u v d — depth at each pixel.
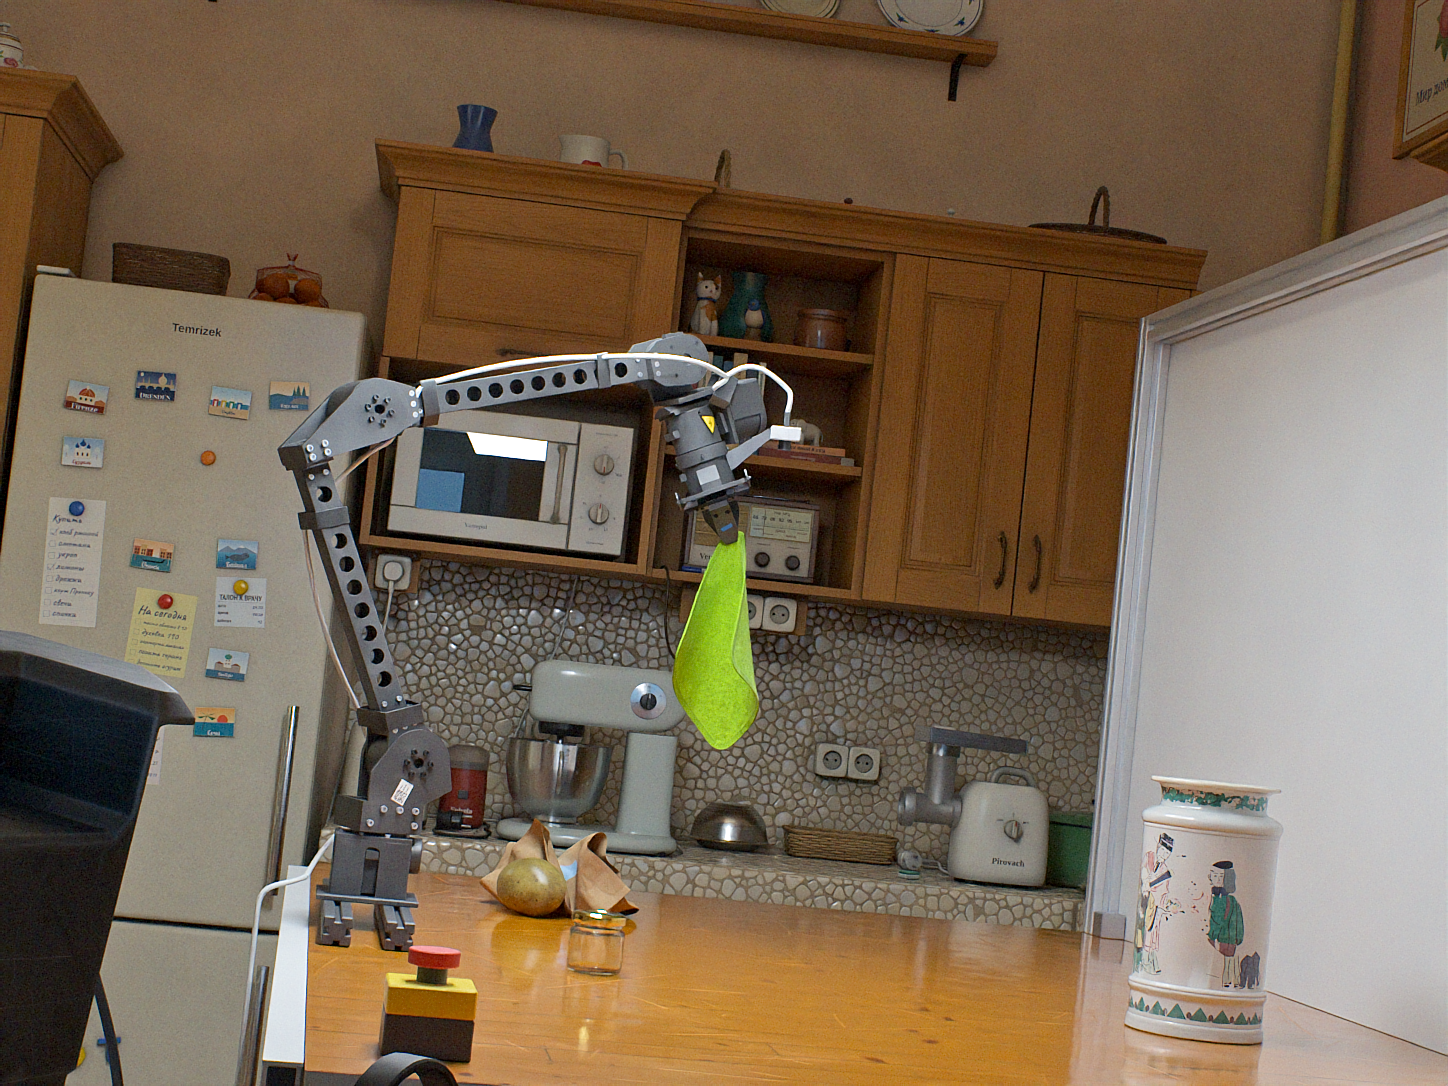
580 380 2.802
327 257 5.044
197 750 4.319
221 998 4.300
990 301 4.852
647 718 4.531
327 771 4.942
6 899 0.294
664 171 5.139
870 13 5.212
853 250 4.840
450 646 5.018
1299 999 2.878
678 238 4.728
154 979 4.288
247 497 4.354
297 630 4.352
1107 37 5.273
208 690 4.327
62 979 0.309
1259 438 3.208
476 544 4.793
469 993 1.812
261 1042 4.304
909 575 4.797
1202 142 5.286
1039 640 5.170
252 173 5.035
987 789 4.651
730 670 2.876
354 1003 2.056
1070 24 5.265
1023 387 4.845
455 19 5.104
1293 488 3.074
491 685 5.024
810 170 5.177
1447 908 2.537
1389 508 2.788
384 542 4.628
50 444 4.318
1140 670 3.565
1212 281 5.271
